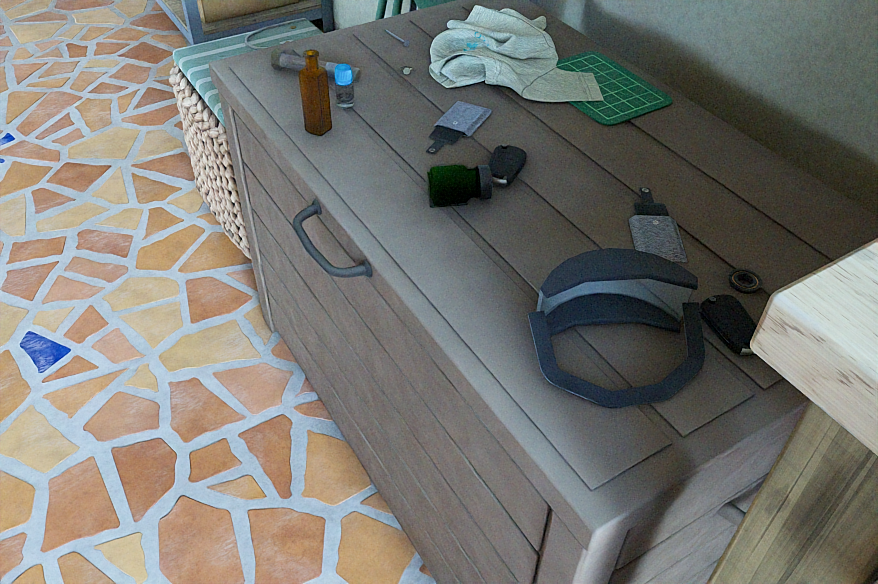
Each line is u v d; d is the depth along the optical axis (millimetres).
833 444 373
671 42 1274
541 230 881
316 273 1087
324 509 1248
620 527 636
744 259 849
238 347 1495
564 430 682
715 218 901
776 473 415
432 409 868
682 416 694
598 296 790
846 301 317
